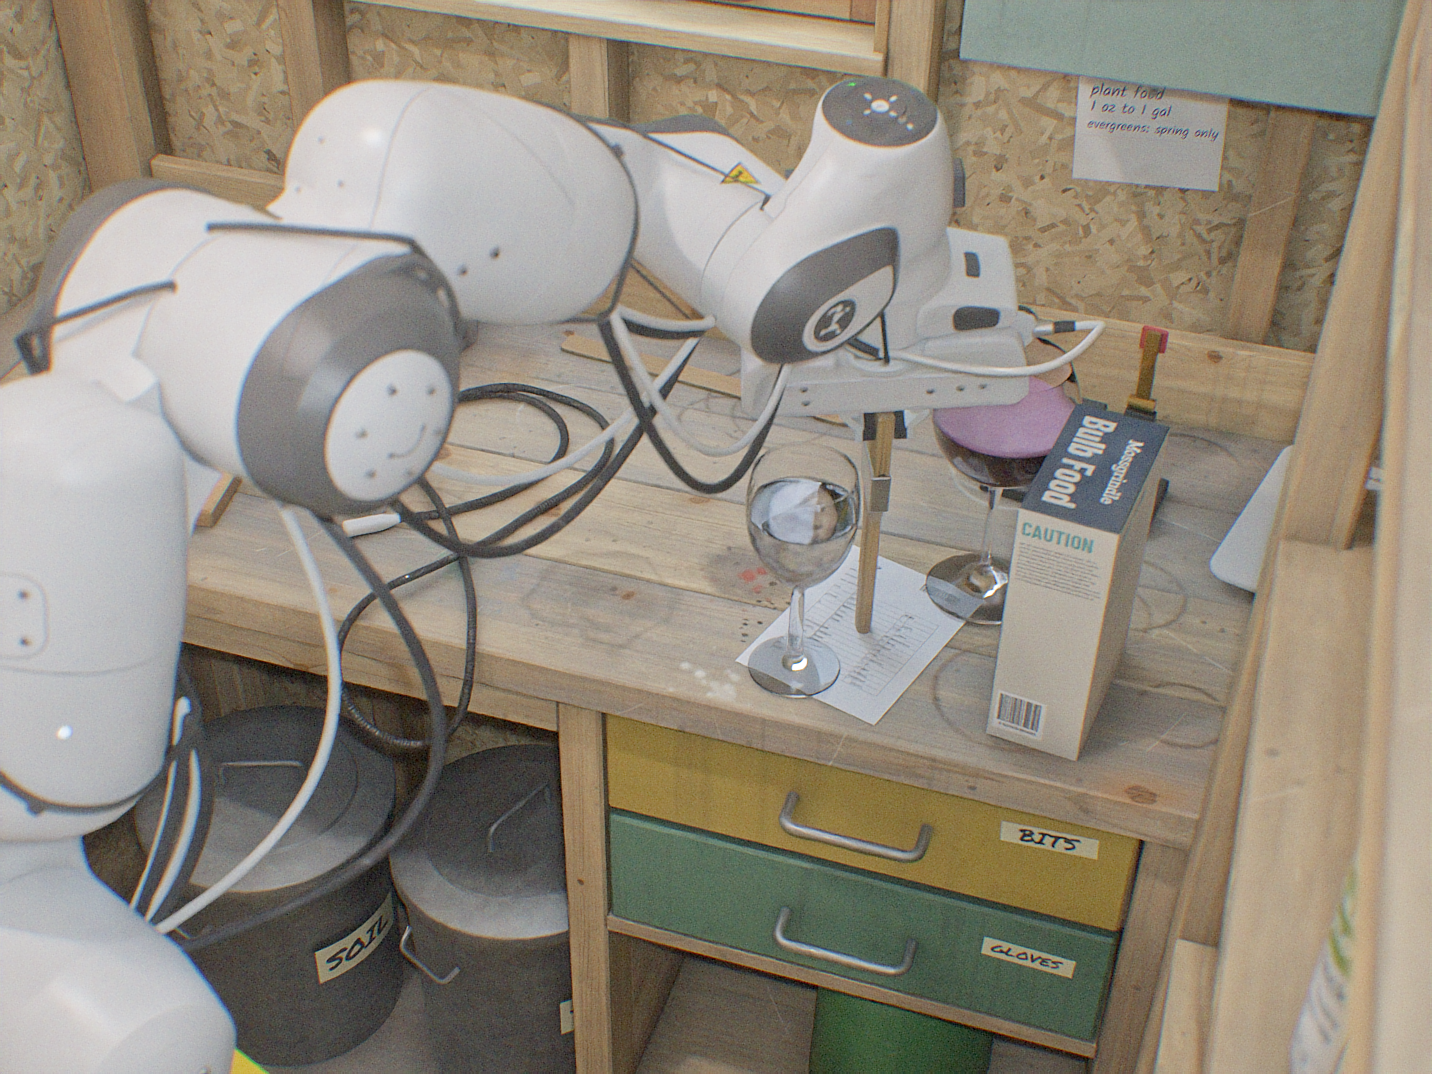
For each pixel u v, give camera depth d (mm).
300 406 758
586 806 1592
